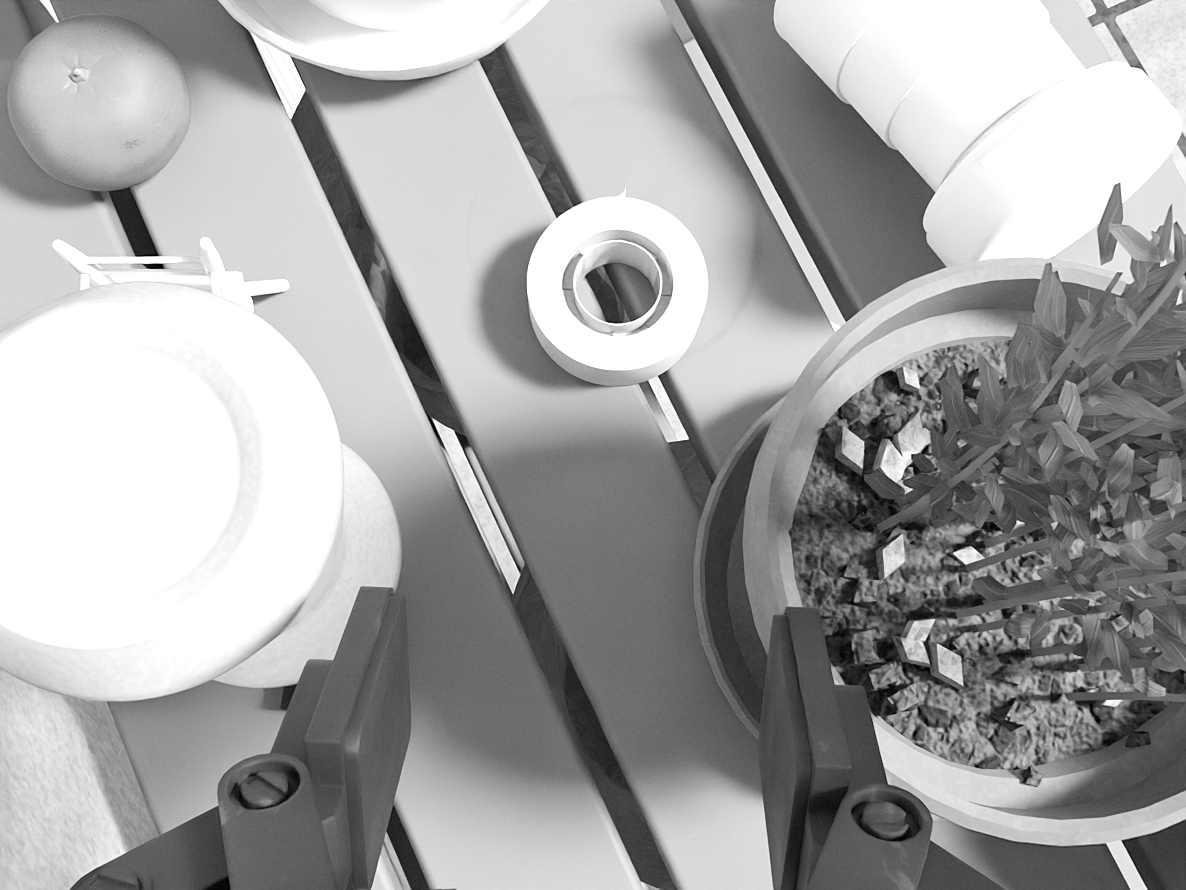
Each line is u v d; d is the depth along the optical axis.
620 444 0.389
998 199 0.334
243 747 0.367
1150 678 0.284
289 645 0.300
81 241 0.397
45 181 0.401
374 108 0.409
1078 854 0.368
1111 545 0.197
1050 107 0.328
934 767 0.277
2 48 0.409
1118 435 0.182
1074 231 0.378
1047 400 0.197
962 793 0.275
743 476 0.374
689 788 0.368
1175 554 0.194
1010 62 0.344
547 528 0.383
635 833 0.544
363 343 0.393
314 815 0.160
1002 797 0.275
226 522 0.208
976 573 0.286
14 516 0.208
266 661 0.302
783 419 0.268
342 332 0.393
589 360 0.374
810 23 0.372
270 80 0.411
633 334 0.385
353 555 0.302
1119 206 0.143
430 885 0.362
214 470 0.210
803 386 0.270
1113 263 0.406
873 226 0.406
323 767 0.171
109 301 0.213
